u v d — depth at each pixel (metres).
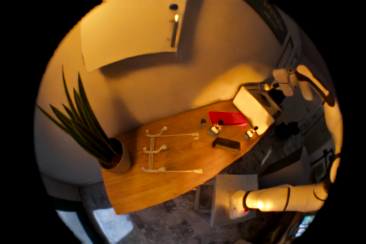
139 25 0.121
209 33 0.275
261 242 0.430
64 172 0.331
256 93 0.730
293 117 1.718
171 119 0.623
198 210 0.803
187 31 0.244
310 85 0.122
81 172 0.523
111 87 0.291
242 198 0.444
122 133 0.533
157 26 0.146
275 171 0.926
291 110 1.728
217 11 0.167
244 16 0.179
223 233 0.742
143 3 0.059
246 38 0.327
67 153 0.296
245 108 0.716
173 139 0.551
